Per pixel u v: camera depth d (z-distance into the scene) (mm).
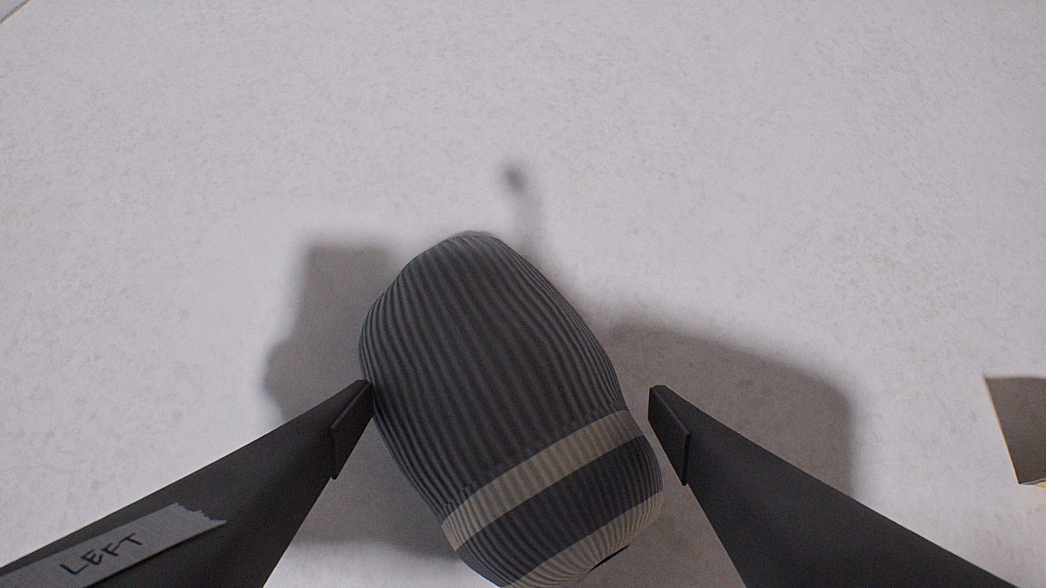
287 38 271
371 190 233
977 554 178
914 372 206
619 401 158
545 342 148
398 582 170
